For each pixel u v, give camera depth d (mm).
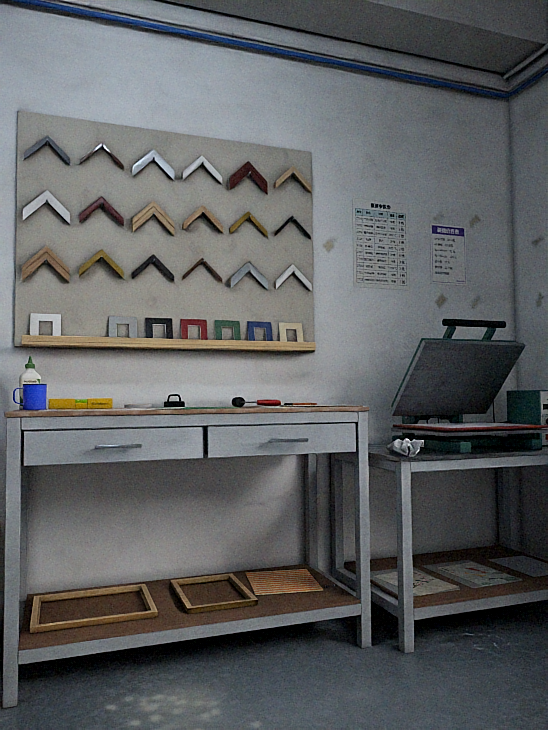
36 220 2322
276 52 2676
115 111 2458
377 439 2789
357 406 2173
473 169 3055
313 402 2690
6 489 1768
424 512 2855
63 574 2301
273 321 2632
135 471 2411
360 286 2799
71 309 2349
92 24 2444
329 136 2785
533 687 1835
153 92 2515
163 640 1898
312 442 2110
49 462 1815
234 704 1749
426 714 1684
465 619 2399
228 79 2631
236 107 2637
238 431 2020
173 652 2111
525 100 3039
